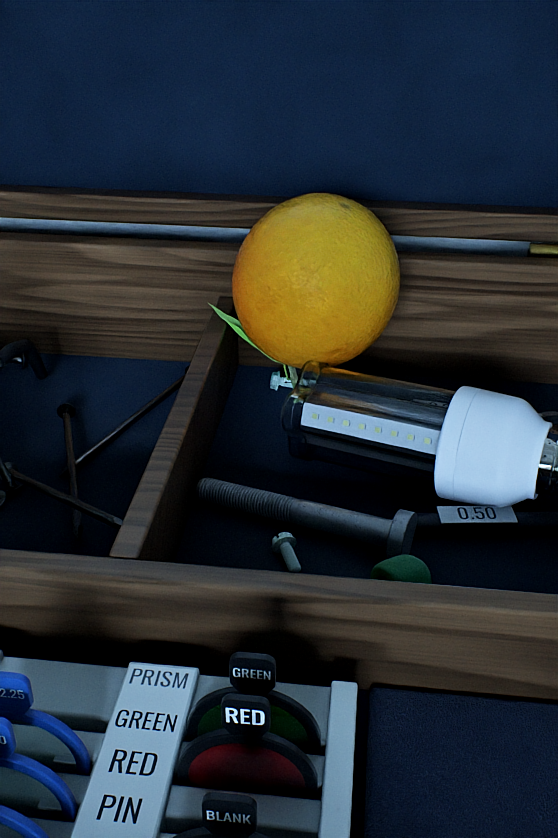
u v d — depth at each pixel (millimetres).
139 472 391
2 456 401
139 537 290
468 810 244
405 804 245
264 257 377
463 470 346
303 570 336
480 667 275
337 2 423
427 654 275
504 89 431
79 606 282
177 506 339
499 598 266
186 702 257
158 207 456
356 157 453
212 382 397
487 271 433
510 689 279
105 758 241
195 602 275
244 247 391
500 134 440
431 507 370
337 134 449
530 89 430
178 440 340
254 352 471
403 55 430
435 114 439
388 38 427
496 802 246
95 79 451
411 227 446
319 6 425
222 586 271
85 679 268
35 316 475
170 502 325
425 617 267
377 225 385
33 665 273
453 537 354
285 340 385
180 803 233
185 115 453
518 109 434
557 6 413
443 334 453
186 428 348
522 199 452
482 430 343
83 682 267
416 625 269
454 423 347
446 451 347
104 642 289
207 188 468
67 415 419
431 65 430
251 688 238
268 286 376
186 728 253
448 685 281
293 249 370
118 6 435
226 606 274
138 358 481
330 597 268
